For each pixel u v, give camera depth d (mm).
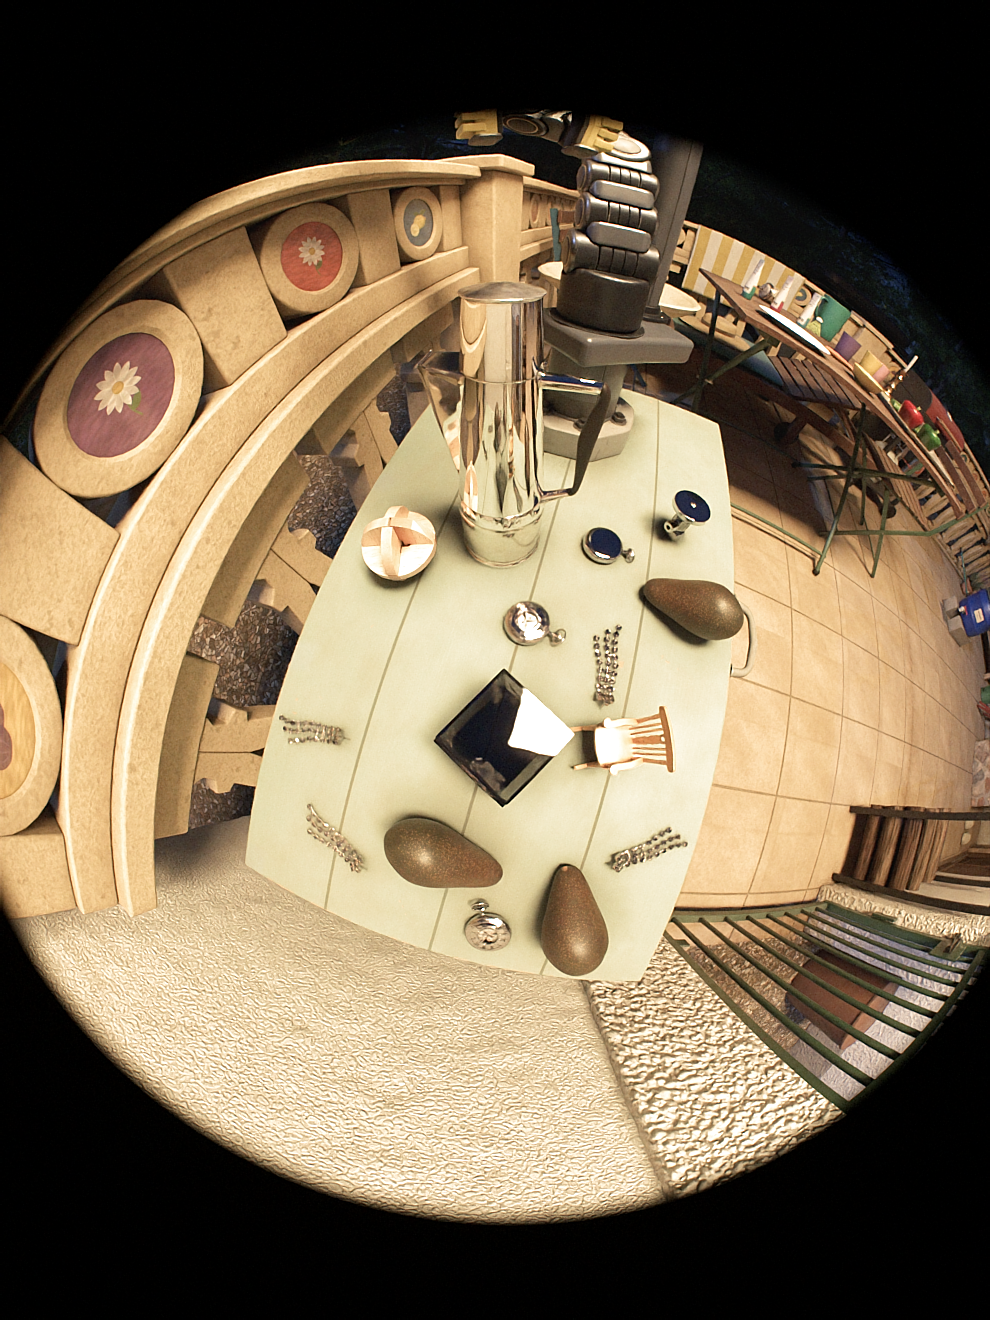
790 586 972
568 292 197
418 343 398
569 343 246
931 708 878
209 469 183
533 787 317
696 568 373
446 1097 111
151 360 70
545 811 312
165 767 218
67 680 102
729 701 875
